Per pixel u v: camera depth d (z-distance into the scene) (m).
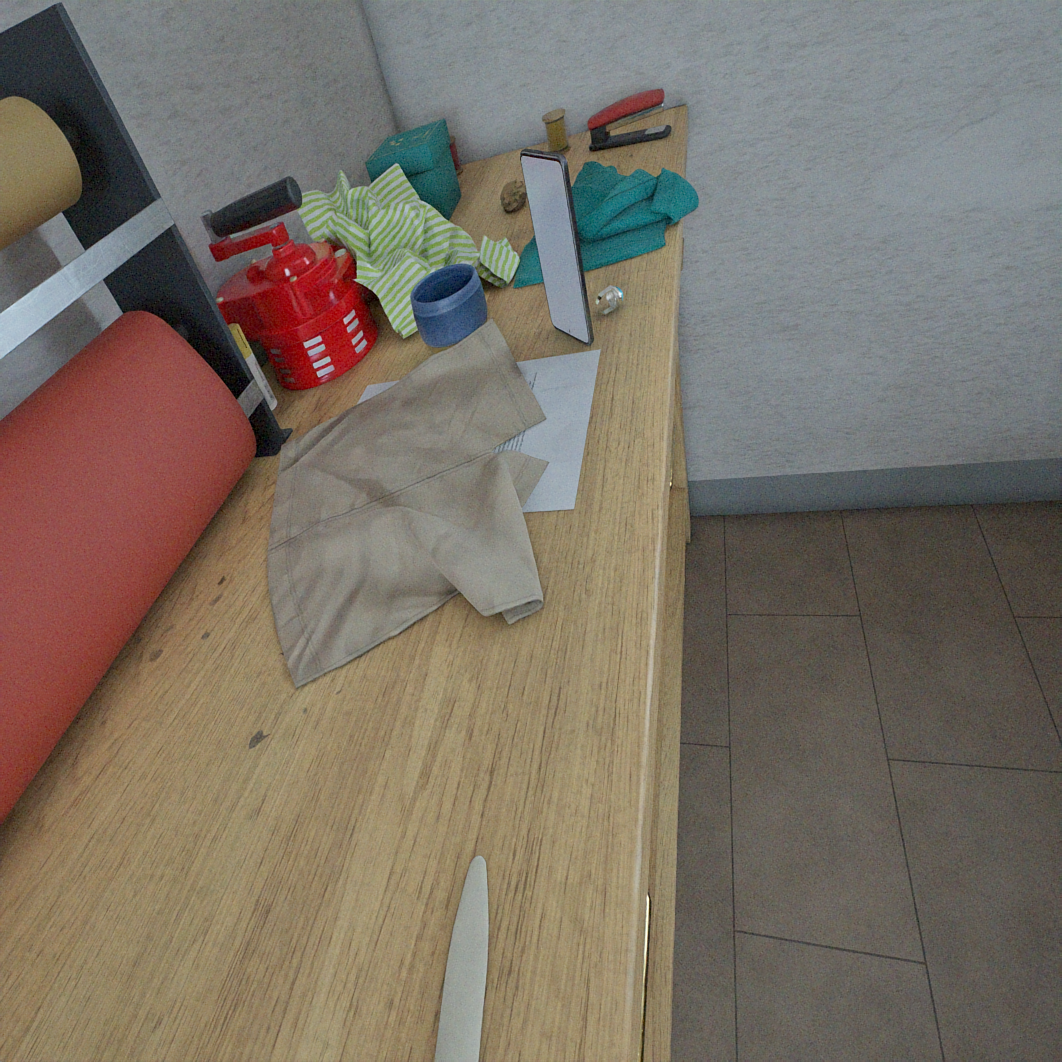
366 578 0.497
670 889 0.953
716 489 1.615
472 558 0.449
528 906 0.306
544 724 0.370
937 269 1.174
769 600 1.447
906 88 1.019
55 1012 0.337
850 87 1.037
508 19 1.094
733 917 1.055
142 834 0.399
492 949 0.298
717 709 1.308
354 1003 0.299
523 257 0.831
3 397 0.546
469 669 0.412
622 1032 0.263
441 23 1.122
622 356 0.612
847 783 1.142
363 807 0.367
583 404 0.575
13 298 0.556
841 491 1.527
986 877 0.991
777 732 1.240
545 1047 0.267
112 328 0.551
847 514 1.545
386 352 0.771
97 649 0.467
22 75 0.496
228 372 0.641
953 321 1.224
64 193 0.487
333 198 0.835
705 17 1.026
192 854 0.379
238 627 0.507
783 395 1.408
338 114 1.051
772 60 1.040
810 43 1.014
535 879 0.313
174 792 0.414
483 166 1.200
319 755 0.401
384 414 0.664
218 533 0.608
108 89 0.649
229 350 0.622
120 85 0.662
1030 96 0.987
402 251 0.778
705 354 1.393
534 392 0.612
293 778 0.395
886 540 1.463
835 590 1.414
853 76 1.027
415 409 0.651
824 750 1.192
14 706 0.409
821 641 1.342
